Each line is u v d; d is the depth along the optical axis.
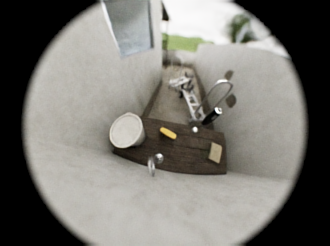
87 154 0.246
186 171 0.477
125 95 0.668
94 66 0.233
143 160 0.515
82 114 0.268
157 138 0.608
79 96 0.220
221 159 0.507
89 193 0.068
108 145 0.548
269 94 0.212
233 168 0.523
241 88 0.541
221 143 0.583
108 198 0.086
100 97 0.376
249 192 0.110
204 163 0.502
